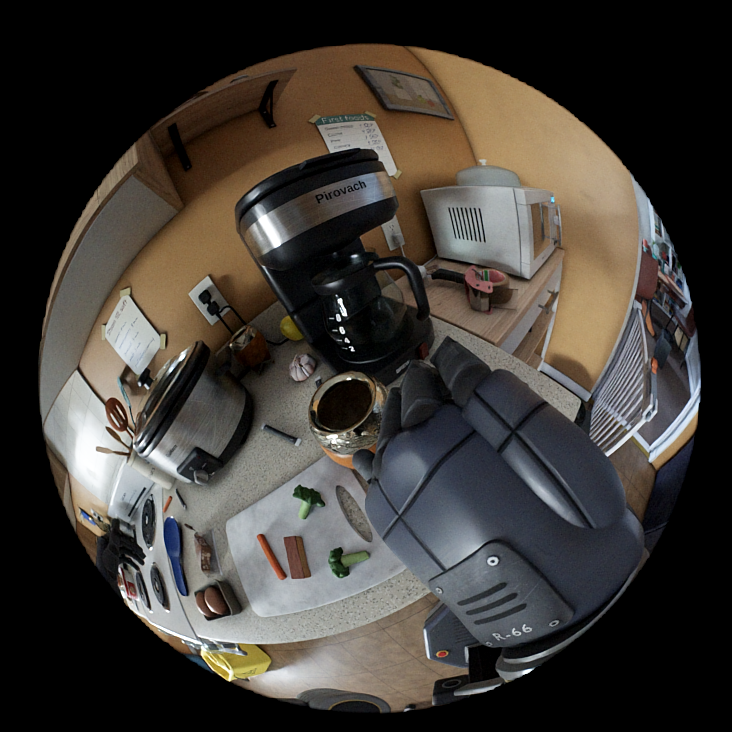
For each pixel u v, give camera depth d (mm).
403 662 274
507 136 272
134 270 211
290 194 127
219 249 351
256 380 480
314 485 248
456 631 294
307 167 114
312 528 209
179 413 232
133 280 222
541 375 233
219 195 266
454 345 74
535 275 457
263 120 164
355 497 222
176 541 223
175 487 343
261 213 132
